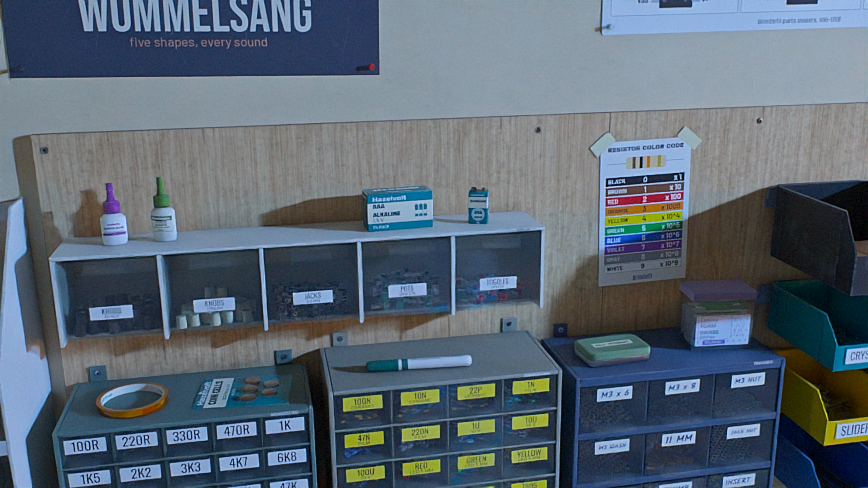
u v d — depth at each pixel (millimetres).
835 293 1347
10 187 1100
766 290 1341
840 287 1165
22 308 1067
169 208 1088
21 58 1062
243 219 1158
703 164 1272
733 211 1302
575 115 1213
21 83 1071
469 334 1269
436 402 1177
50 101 1083
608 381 1164
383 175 1180
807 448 1434
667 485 1227
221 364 1205
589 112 1228
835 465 1380
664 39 1222
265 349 1212
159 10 1080
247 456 1087
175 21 1087
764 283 1346
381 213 1125
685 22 1220
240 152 1134
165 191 1128
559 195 1239
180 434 1062
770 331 1372
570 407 1183
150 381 1172
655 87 1238
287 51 1123
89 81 1086
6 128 1081
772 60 1263
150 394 1133
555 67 1201
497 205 1225
